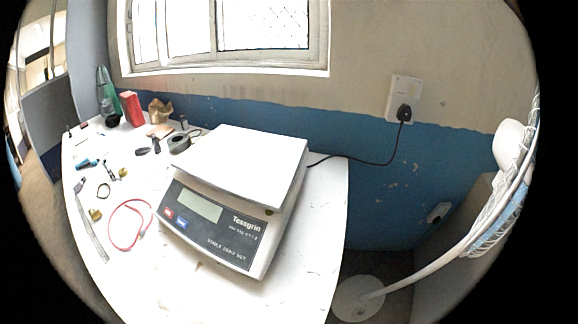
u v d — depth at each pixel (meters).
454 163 0.327
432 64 0.292
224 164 0.297
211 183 0.250
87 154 0.395
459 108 0.280
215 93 0.606
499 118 0.169
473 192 0.260
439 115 0.323
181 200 0.250
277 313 0.109
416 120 0.364
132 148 0.492
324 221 0.275
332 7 0.354
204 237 0.201
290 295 0.140
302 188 0.367
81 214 0.160
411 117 0.345
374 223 0.559
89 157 0.354
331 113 0.467
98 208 0.199
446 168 0.348
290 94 0.494
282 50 0.586
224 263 0.169
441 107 0.314
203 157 0.315
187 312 0.087
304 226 0.270
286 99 0.505
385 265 0.515
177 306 0.091
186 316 0.078
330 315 0.317
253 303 0.127
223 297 0.131
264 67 0.604
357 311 0.283
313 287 0.150
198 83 0.622
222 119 0.642
